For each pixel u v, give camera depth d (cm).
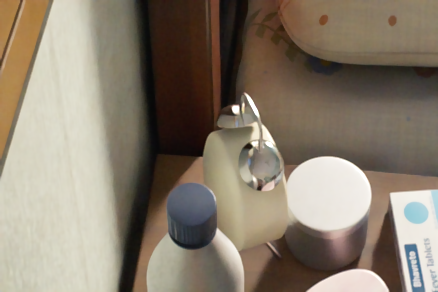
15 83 67.2
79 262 87.7
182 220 74.6
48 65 74.1
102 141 93.9
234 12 146.5
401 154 120.8
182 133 115.2
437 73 124.3
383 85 123.4
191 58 108.2
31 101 70.4
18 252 69.5
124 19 100.2
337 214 100.9
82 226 88.0
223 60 140.8
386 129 120.8
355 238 101.7
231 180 97.1
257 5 134.5
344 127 121.2
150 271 79.7
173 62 108.9
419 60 119.1
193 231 74.8
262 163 95.5
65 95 79.6
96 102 90.4
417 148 120.6
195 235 75.0
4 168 65.3
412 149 120.6
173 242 77.1
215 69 111.7
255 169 95.4
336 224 100.2
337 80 124.1
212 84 110.5
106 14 92.1
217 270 77.6
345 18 118.0
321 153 121.8
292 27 120.4
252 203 97.1
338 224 100.2
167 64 109.1
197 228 74.6
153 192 110.4
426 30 117.5
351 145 121.4
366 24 117.9
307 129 121.6
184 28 105.8
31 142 71.1
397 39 117.6
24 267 71.1
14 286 69.0
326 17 118.4
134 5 104.8
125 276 109.2
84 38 84.5
